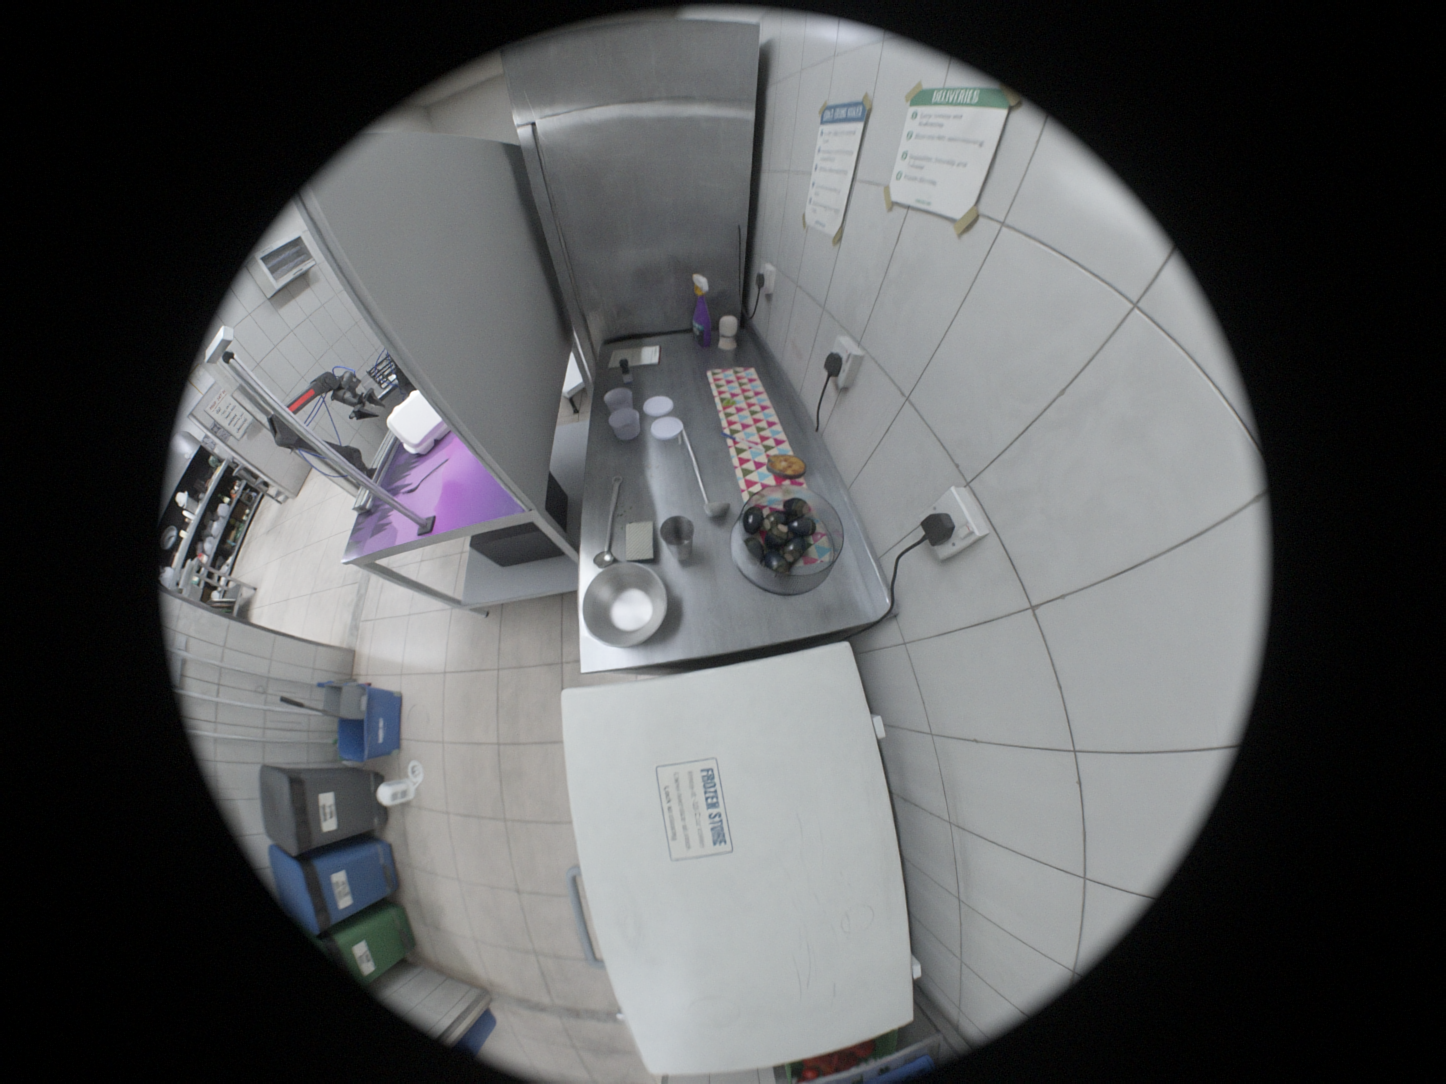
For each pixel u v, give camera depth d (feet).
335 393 1.794
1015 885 0.693
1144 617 0.447
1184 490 0.294
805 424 2.613
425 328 1.043
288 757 2.012
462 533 2.459
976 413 1.021
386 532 2.318
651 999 0.858
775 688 1.805
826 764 1.597
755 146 1.792
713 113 1.292
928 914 1.239
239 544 5.541
